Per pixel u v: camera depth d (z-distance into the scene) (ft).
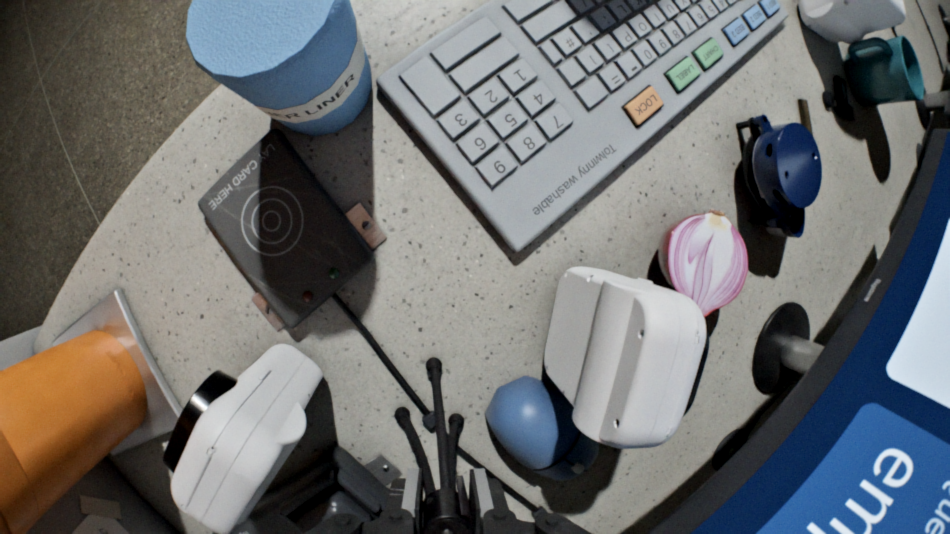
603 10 0.780
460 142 0.780
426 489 0.558
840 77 0.952
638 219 0.918
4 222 2.343
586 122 0.825
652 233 0.930
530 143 0.802
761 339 1.032
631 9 0.797
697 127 0.911
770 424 0.588
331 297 0.833
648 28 0.802
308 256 0.770
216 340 0.802
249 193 0.730
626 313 0.574
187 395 0.805
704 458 1.083
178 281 0.767
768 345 1.029
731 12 0.840
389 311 0.858
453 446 0.737
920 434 0.322
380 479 0.907
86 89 2.429
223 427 0.455
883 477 0.337
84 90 2.424
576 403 0.664
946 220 0.482
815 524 0.380
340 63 0.513
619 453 1.014
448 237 0.855
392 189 0.822
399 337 0.870
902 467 0.318
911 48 0.707
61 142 2.448
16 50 1.983
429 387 0.897
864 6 0.646
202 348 0.798
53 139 2.410
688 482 1.089
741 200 0.964
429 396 0.900
